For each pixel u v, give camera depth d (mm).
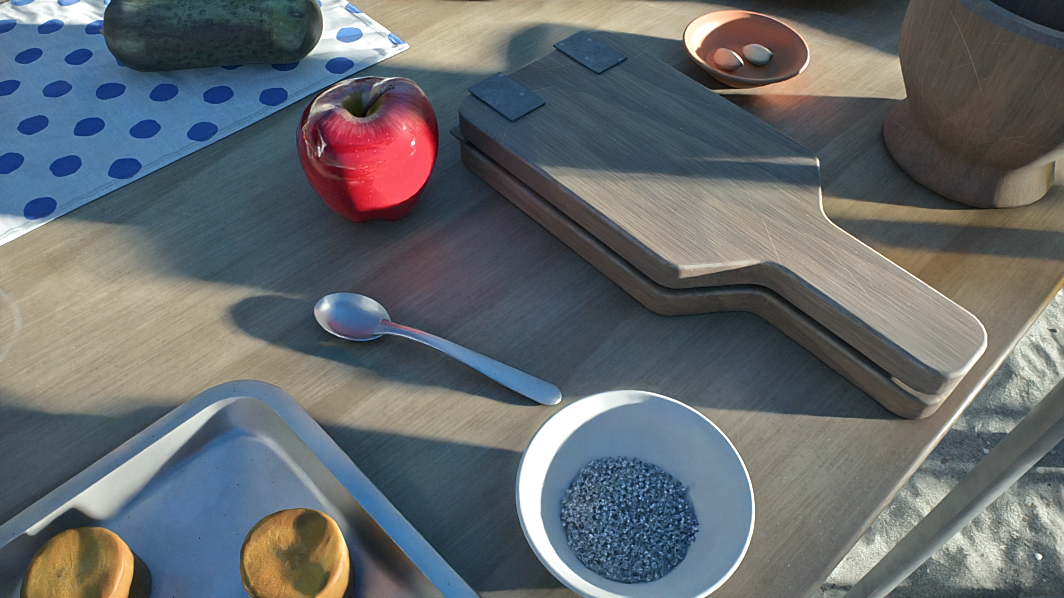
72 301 406
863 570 1062
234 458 349
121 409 367
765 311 406
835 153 498
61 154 476
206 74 530
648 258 387
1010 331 412
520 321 406
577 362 391
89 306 404
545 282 423
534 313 410
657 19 590
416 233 443
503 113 447
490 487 348
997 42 383
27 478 343
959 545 1087
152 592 310
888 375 370
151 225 442
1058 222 466
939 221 463
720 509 324
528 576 324
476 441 362
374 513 316
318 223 446
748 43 565
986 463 668
